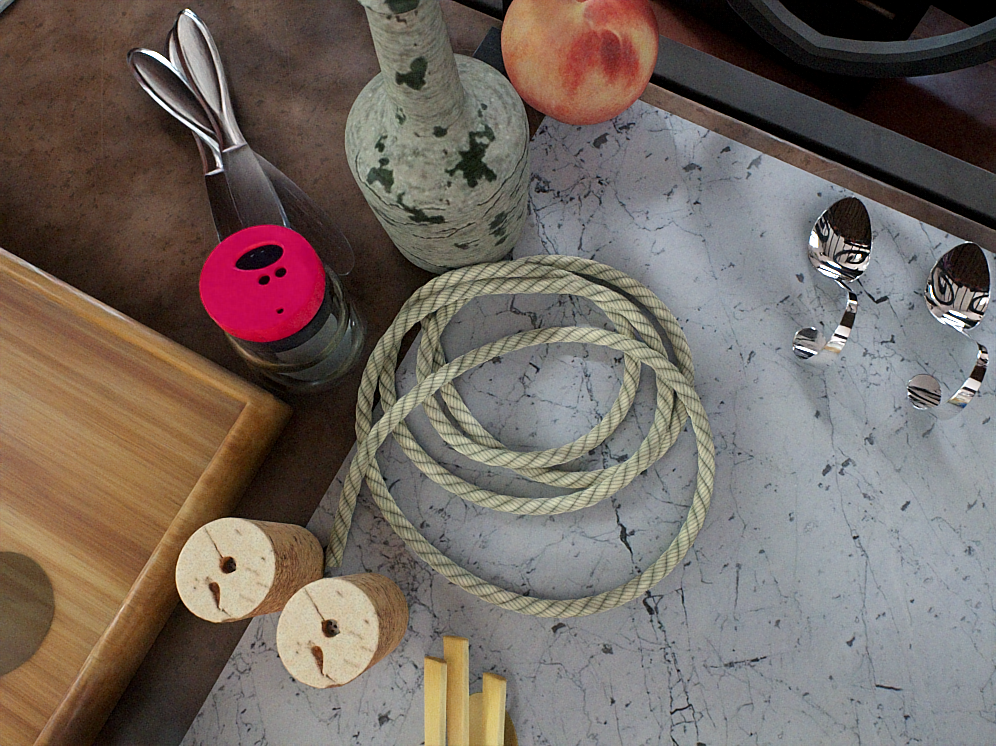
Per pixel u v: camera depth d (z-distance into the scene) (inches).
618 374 15.72
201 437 15.24
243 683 14.00
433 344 15.29
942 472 15.02
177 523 13.49
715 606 14.31
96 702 13.10
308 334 13.16
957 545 14.59
